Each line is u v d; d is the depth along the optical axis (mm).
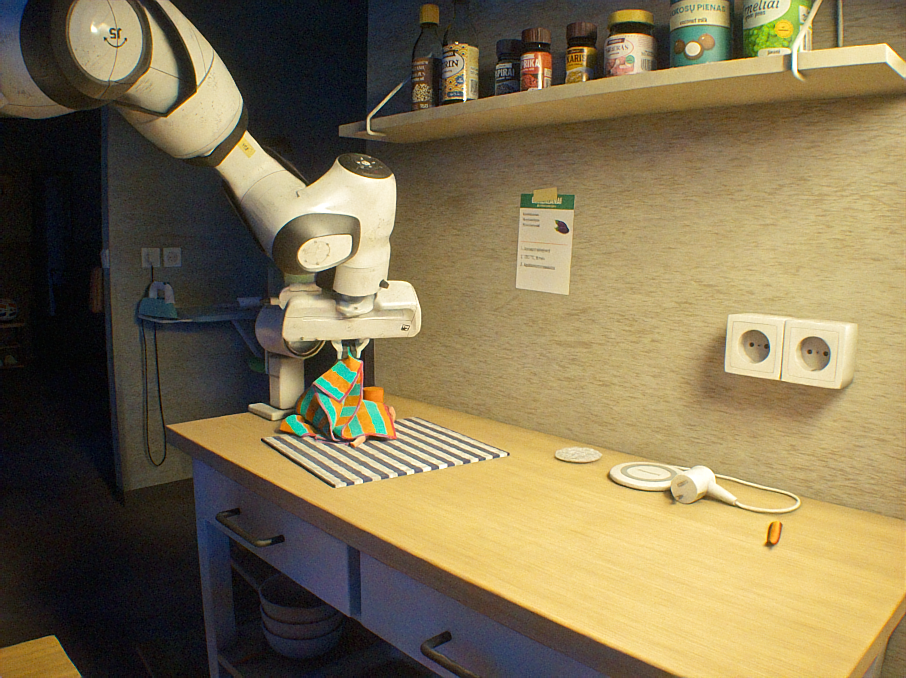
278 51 3327
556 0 1033
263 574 1434
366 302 1008
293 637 1086
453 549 692
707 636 526
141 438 3095
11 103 512
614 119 984
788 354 790
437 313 1290
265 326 1160
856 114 746
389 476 900
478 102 968
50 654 726
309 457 966
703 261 908
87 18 468
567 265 1068
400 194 1335
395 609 737
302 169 3504
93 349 6834
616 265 1007
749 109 840
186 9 2986
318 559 840
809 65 643
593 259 1034
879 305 751
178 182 3079
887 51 591
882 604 557
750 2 720
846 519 750
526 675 605
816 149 785
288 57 3368
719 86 751
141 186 2967
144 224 2998
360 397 1053
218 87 659
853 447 785
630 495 843
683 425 950
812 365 786
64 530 2775
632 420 1010
